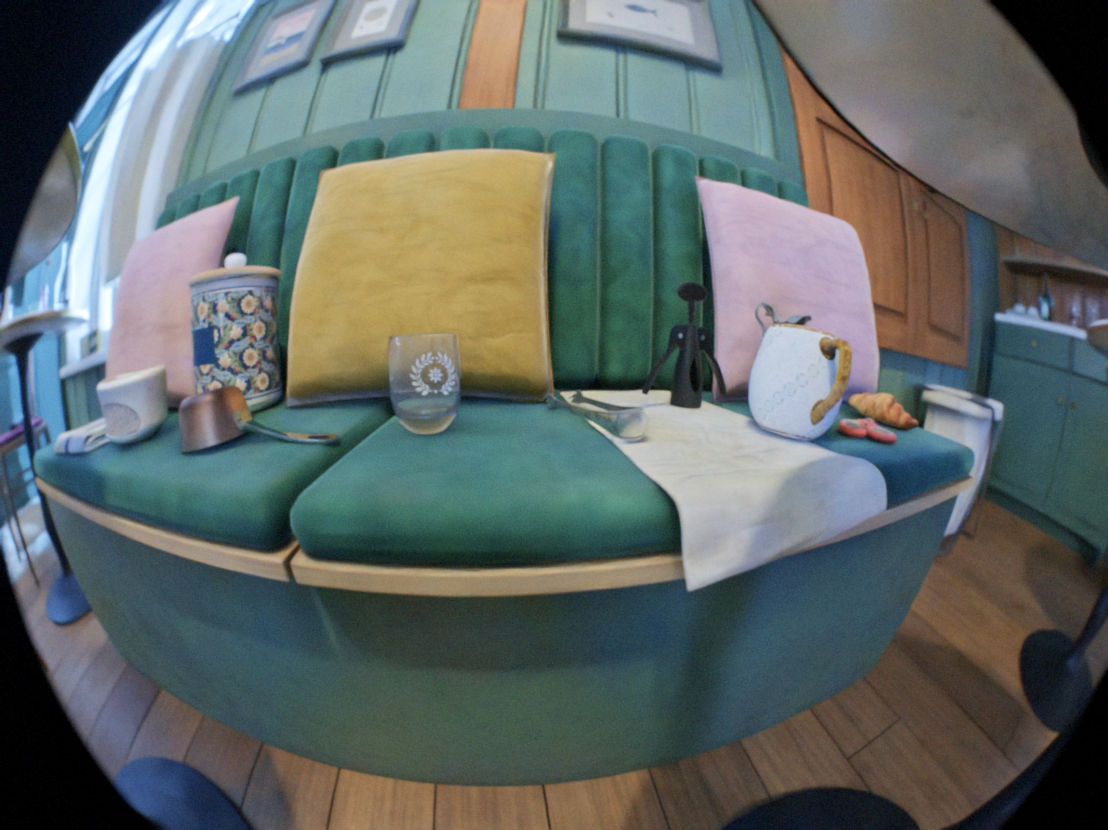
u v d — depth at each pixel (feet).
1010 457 2.604
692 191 1.795
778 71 1.774
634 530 0.664
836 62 0.286
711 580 0.619
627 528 0.662
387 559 0.612
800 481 0.704
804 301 1.515
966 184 0.398
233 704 0.729
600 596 0.768
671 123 1.940
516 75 1.651
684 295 1.364
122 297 0.822
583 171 1.682
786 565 0.861
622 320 1.875
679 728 1.037
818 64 0.313
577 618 0.776
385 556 0.603
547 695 0.848
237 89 1.101
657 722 0.991
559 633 0.782
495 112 1.598
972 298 2.772
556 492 0.687
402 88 1.578
